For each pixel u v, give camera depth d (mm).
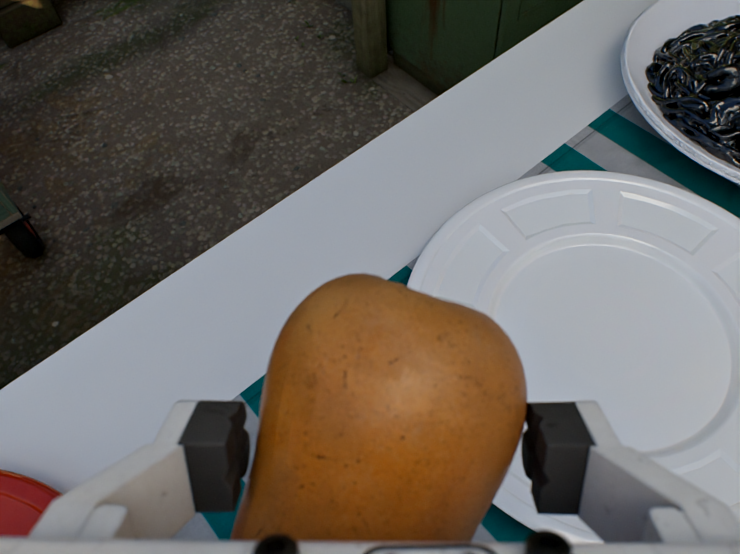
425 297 118
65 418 382
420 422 105
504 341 121
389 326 110
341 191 471
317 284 426
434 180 471
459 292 396
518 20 1373
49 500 335
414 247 438
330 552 80
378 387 106
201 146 1690
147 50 1946
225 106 1775
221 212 1554
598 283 401
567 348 377
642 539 97
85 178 1651
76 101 1831
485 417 110
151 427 376
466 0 1402
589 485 114
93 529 93
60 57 1957
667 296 393
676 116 453
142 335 412
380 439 105
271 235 452
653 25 514
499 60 544
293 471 113
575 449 113
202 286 431
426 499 108
